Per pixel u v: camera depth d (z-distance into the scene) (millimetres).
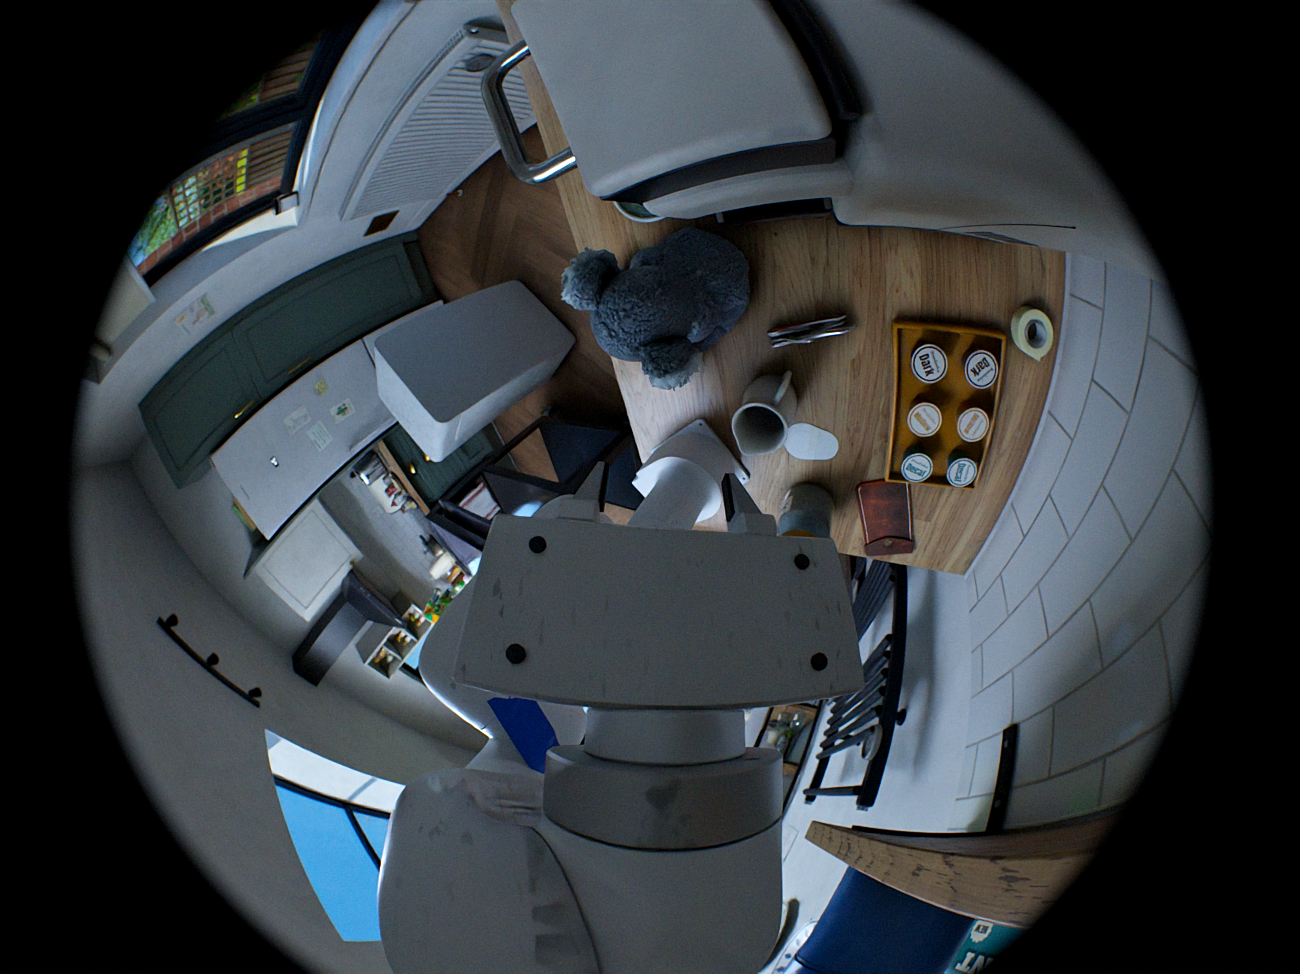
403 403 1077
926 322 226
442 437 1133
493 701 218
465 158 727
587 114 57
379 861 632
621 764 69
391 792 1205
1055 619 131
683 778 57
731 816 52
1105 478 78
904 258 198
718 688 84
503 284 1340
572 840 51
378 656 1971
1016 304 140
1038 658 140
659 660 89
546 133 236
